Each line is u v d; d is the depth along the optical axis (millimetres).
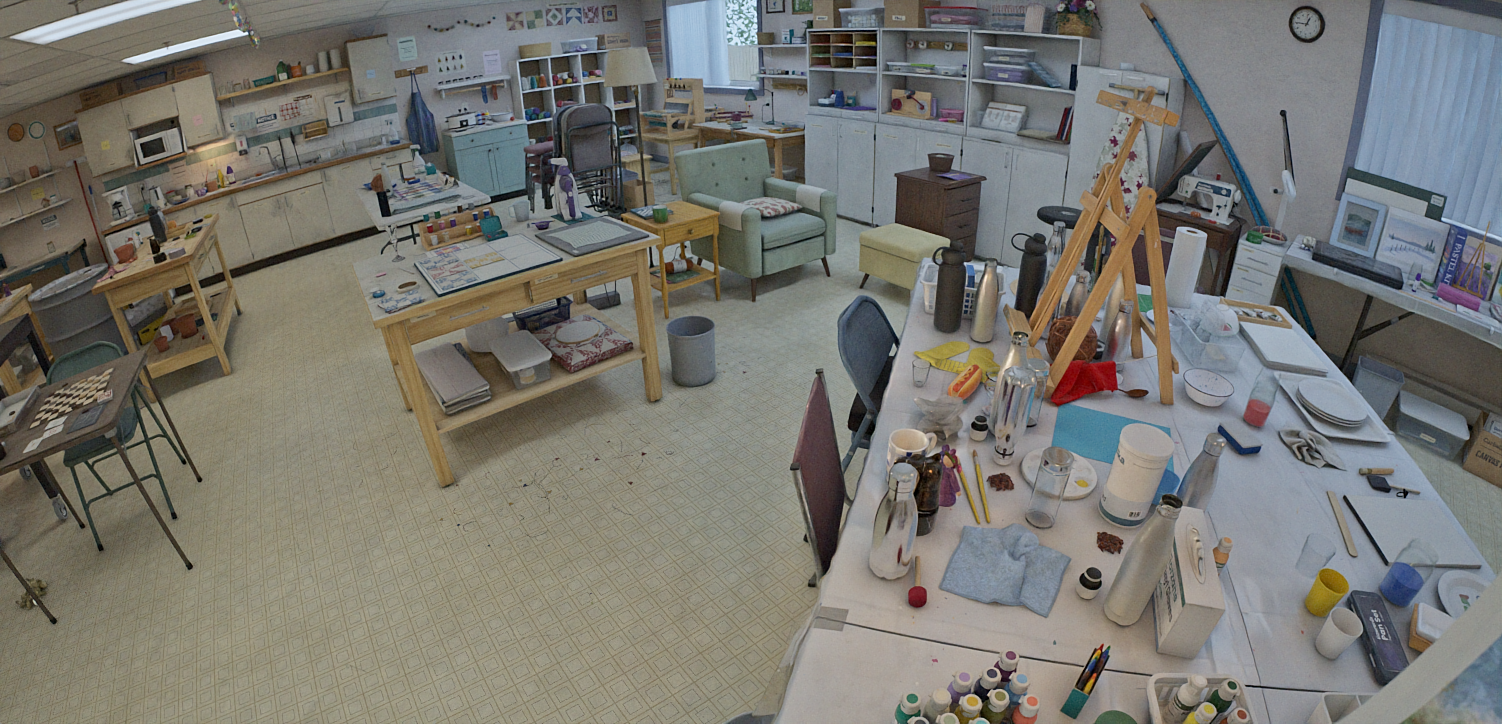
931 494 1094
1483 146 1821
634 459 2586
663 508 2312
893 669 885
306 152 5844
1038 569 1016
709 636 1790
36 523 2105
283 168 5666
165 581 1890
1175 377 1566
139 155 4479
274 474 2526
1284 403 1403
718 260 4051
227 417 2989
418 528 2227
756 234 3720
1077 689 744
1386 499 1006
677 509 2305
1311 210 2716
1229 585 922
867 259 3936
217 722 1408
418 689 1602
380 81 5800
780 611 1862
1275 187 2772
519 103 6899
